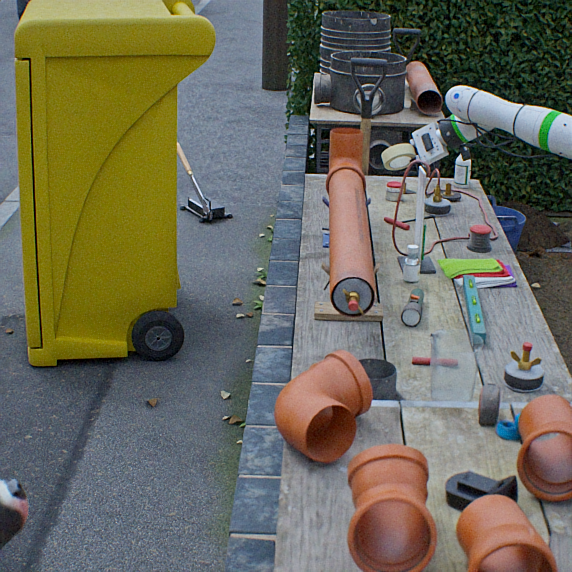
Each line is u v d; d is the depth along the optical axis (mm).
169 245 3866
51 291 3813
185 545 2907
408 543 1615
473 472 1756
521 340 2647
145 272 3889
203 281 4773
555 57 5538
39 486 3165
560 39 5395
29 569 2770
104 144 3661
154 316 3925
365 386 1943
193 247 5190
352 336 2657
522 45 5523
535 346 2614
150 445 3419
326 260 3162
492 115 3139
